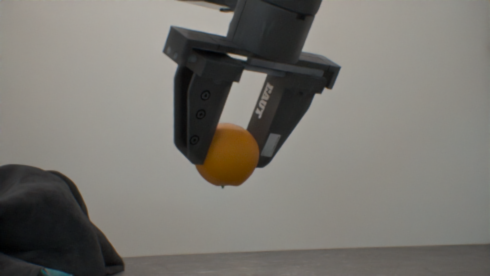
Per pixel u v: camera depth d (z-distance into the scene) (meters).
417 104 1.157
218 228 1.093
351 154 1.134
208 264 0.907
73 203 0.708
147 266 0.908
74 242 0.707
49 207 0.697
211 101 0.522
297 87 0.553
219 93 0.522
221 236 1.093
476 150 1.165
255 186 1.107
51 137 1.067
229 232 1.095
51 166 1.064
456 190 1.155
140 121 1.089
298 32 0.514
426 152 1.153
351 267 0.824
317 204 1.119
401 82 1.156
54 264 0.708
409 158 1.148
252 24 0.510
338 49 1.145
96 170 1.073
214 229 1.092
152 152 1.088
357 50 1.150
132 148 1.084
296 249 1.109
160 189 1.085
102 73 1.086
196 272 0.815
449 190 1.153
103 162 1.076
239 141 0.548
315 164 1.124
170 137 1.093
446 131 1.160
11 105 1.063
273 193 1.110
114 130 1.082
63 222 0.698
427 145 1.154
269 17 0.505
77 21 1.087
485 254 0.964
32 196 0.688
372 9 1.159
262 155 0.576
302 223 1.113
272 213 1.107
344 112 1.138
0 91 1.062
